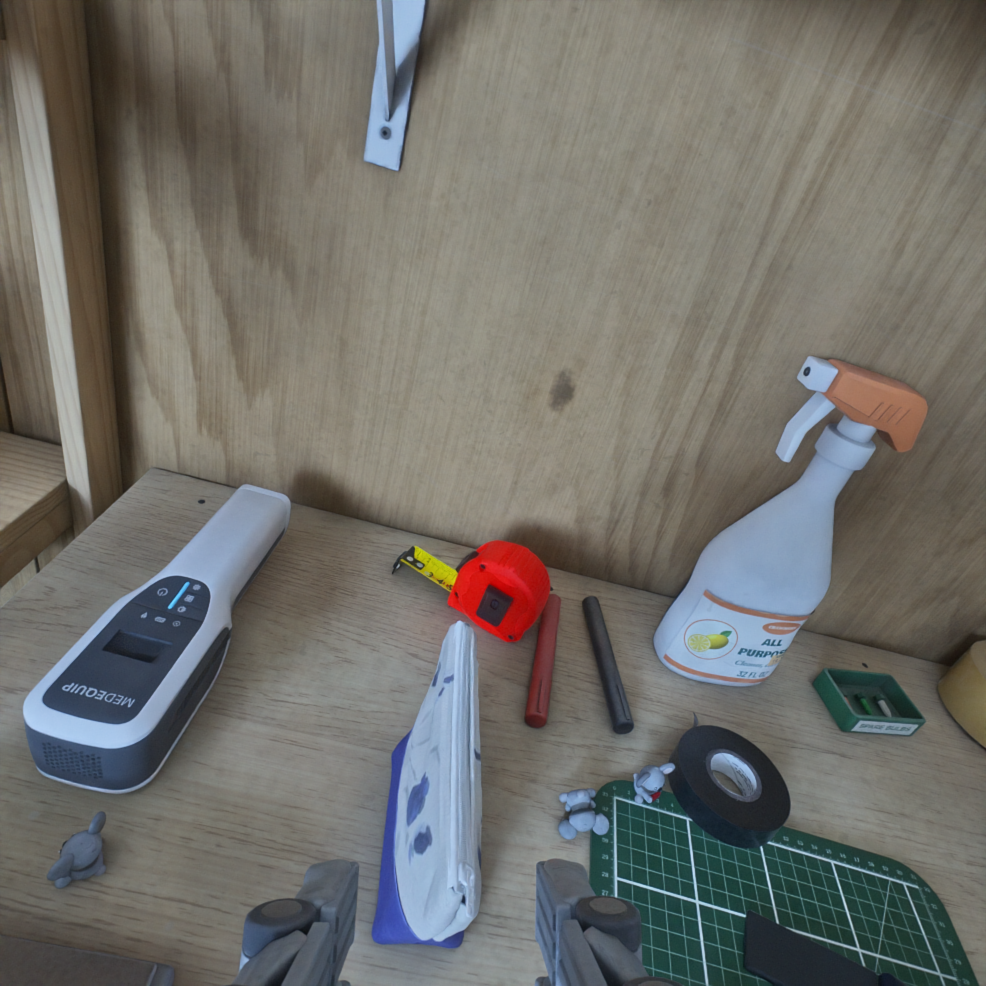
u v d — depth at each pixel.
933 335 0.451
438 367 0.488
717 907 0.355
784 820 0.393
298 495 0.561
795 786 0.446
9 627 0.387
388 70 0.363
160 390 0.514
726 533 0.468
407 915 0.275
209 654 0.360
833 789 0.452
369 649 0.448
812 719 0.507
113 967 0.236
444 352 0.481
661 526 0.555
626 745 0.437
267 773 0.355
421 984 0.292
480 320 0.466
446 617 0.495
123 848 0.305
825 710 0.519
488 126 0.398
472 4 0.365
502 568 0.463
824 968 0.335
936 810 0.461
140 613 0.355
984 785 0.496
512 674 0.464
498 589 0.466
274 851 0.322
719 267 0.435
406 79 0.384
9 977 0.226
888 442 0.413
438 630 0.481
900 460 0.506
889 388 0.384
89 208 0.425
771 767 0.429
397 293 0.459
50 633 0.391
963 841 0.444
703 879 0.367
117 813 0.317
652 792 0.397
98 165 0.425
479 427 0.514
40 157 0.380
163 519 0.501
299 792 0.351
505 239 0.434
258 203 0.432
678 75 0.378
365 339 0.480
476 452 0.526
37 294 0.476
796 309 0.447
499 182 0.415
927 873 0.414
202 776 0.344
